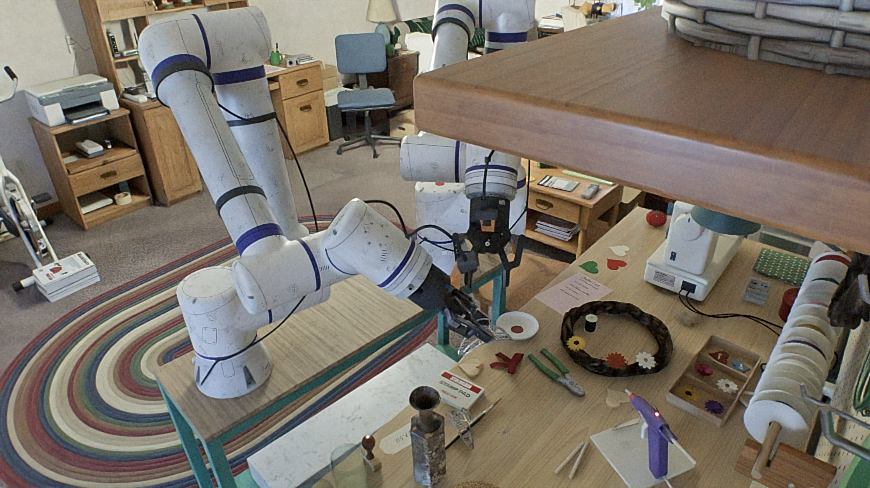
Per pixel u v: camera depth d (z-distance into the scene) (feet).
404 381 6.640
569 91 0.535
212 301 4.106
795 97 0.513
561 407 4.044
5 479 6.372
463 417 3.988
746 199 0.428
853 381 2.635
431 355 7.025
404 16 19.132
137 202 12.541
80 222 11.931
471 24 4.686
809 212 0.401
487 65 0.635
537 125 0.527
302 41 16.326
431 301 3.110
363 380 7.796
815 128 0.437
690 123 0.449
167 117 11.967
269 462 5.659
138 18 12.072
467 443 3.787
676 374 4.296
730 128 0.438
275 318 4.536
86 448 6.791
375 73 17.527
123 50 12.043
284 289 3.073
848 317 1.561
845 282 1.844
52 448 6.797
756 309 4.970
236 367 4.453
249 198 3.226
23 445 6.821
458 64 0.642
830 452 2.419
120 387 7.722
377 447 3.773
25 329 8.906
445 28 4.581
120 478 6.413
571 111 0.499
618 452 3.654
